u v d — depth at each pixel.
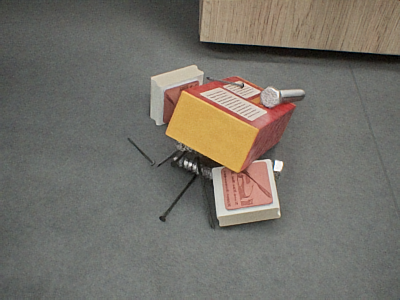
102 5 0.984
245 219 0.623
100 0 0.997
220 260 0.601
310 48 0.867
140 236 0.617
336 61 0.907
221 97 0.632
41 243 0.600
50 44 0.882
